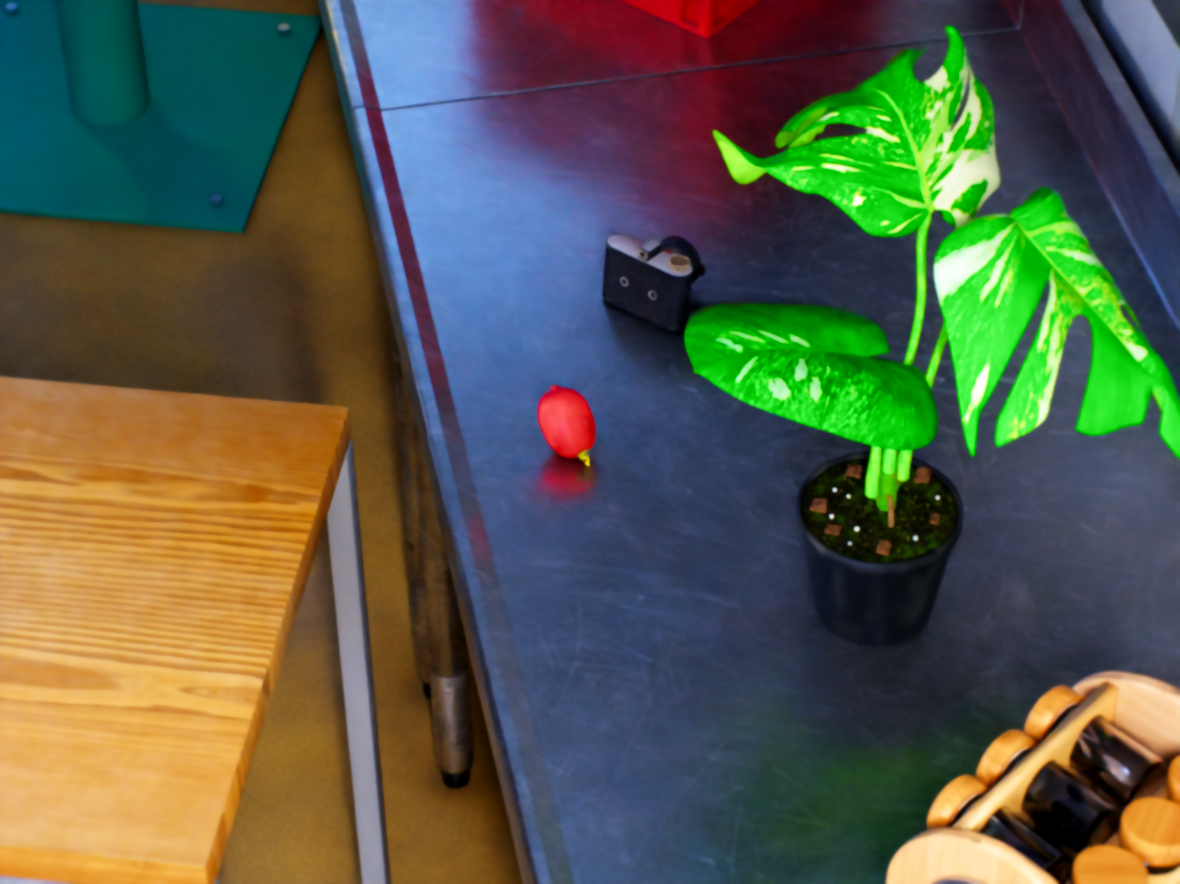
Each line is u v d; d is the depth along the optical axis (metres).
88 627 2.351
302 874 3.439
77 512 2.448
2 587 2.385
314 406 2.541
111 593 2.379
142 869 2.181
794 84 3.021
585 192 2.894
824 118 2.301
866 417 2.241
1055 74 2.991
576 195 2.891
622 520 2.556
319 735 3.597
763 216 2.863
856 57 3.054
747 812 2.313
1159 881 2.065
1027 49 3.060
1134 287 2.777
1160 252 2.756
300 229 4.321
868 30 3.090
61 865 2.192
